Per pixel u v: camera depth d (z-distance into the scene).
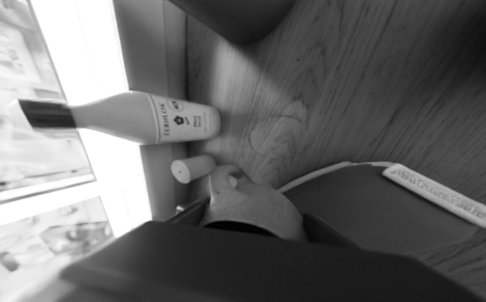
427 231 0.116
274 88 0.191
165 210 0.390
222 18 0.144
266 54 0.186
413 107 0.124
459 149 0.116
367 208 0.134
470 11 0.097
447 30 0.104
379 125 0.140
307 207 0.171
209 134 0.251
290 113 0.188
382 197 0.128
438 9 0.104
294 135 0.192
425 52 0.113
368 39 0.129
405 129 0.130
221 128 0.272
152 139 0.167
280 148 0.210
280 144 0.208
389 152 0.141
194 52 0.261
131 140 0.156
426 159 0.128
